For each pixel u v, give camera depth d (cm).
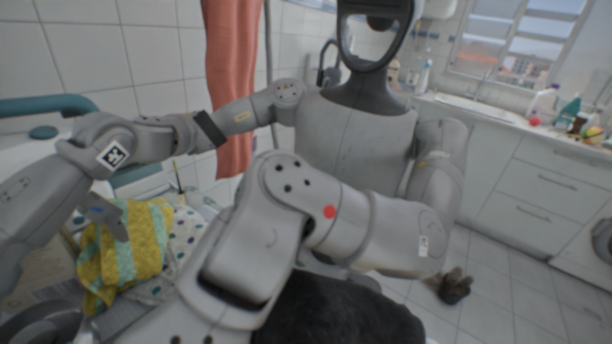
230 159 67.4
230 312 11.4
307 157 40.6
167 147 28.5
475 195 171.1
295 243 13.7
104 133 21.9
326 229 16.2
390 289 132.6
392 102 35.7
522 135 140.6
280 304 30.4
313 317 27.9
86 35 47.4
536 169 142.1
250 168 15.7
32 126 45.4
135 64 57.9
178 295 12.4
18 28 38.7
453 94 202.3
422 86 166.7
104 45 50.8
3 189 18.1
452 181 25.4
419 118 38.1
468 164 166.6
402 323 28.5
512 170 150.7
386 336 27.6
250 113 41.6
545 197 144.1
